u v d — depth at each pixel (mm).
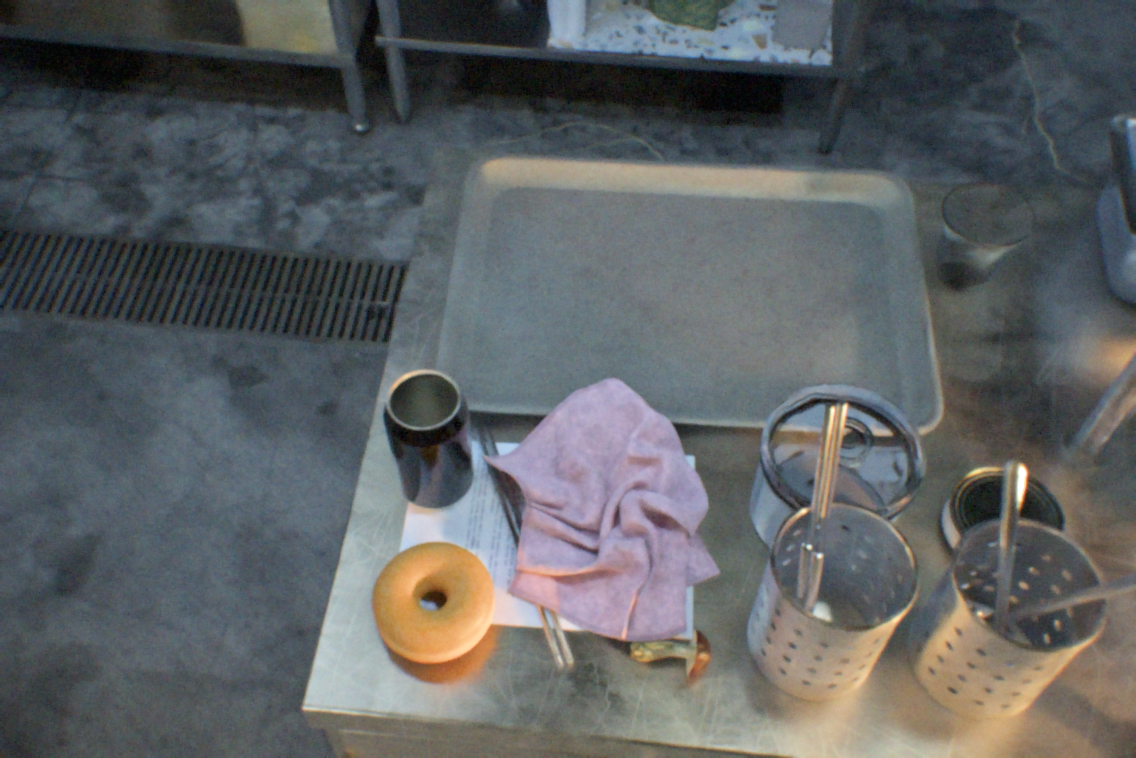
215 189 2364
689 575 917
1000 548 789
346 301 2195
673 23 2322
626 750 858
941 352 1052
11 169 2389
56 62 2580
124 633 1806
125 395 2066
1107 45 2625
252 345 2133
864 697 864
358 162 2413
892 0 2724
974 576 870
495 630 893
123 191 2357
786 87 2553
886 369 1037
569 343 1053
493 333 1059
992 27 2665
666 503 910
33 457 1991
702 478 973
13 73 2556
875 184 1153
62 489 1954
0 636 1804
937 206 1157
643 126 2482
